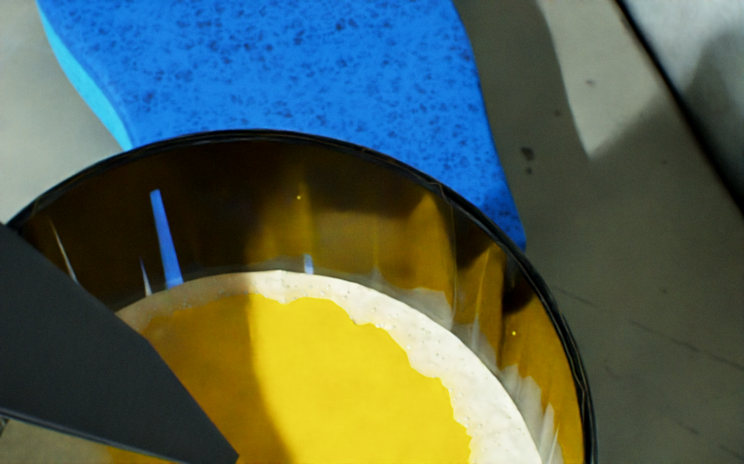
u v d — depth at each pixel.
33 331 0.081
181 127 0.288
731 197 0.315
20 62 0.324
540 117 0.321
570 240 0.310
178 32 0.296
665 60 0.329
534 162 0.316
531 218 0.311
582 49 0.327
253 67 0.293
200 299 0.189
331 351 0.186
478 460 0.181
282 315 0.188
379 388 0.185
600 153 0.317
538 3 0.332
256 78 0.292
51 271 0.081
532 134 0.319
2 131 0.318
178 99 0.290
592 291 0.305
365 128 0.288
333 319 0.188
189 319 0.188
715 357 0.300
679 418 0.295
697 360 0.300
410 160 0.286
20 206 0.311
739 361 0.300
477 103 0.291
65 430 0.093
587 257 0.308
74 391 0.085
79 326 0.084
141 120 0.289
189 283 0.188
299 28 0.297
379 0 0.299
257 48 0.295
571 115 0.321
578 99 0.322
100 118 0.315
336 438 0.182
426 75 0.293
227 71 0.293
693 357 0.300
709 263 0.308
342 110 0.290
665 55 0.328
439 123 0.289
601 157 0.317
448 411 0.184
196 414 0.097
